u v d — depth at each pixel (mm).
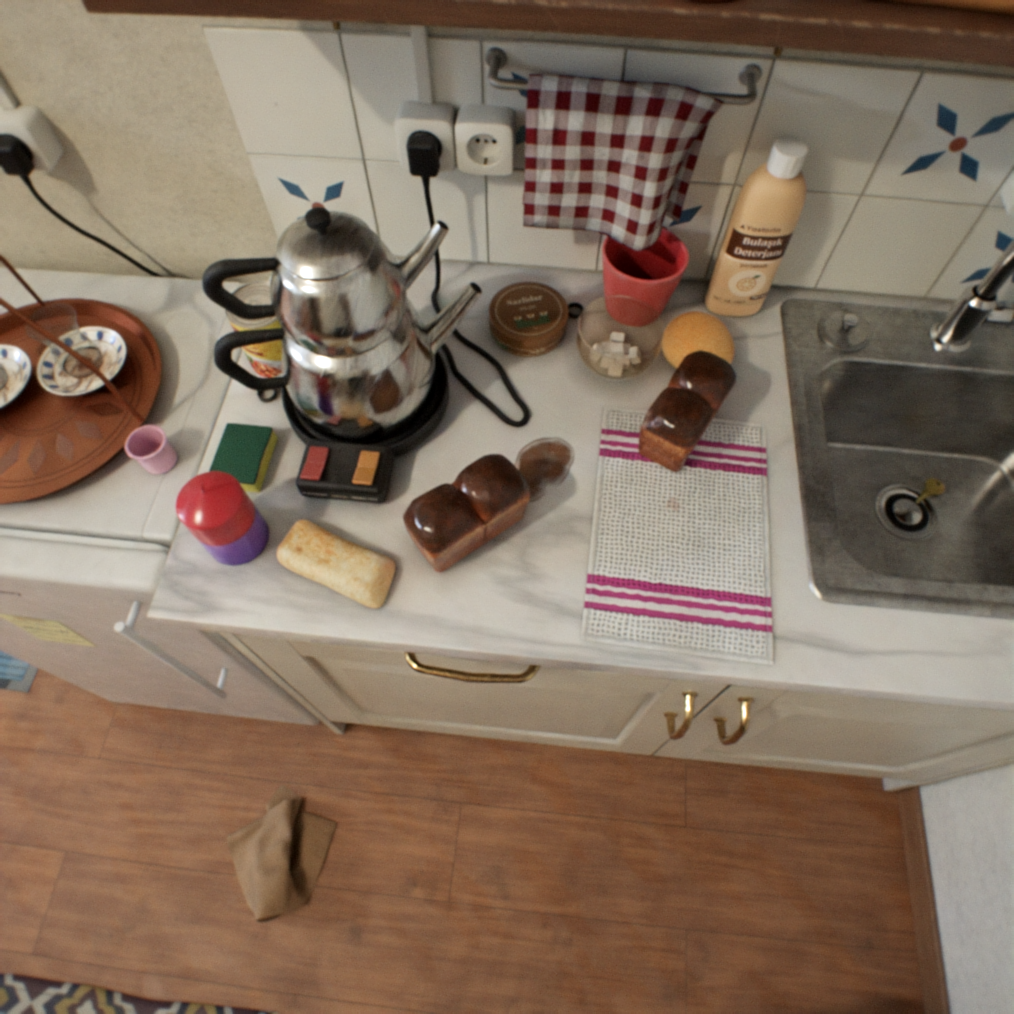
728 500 820
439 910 1403
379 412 782
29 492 872
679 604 760
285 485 833
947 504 1018
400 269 720
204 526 703
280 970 1352
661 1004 1326
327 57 765
